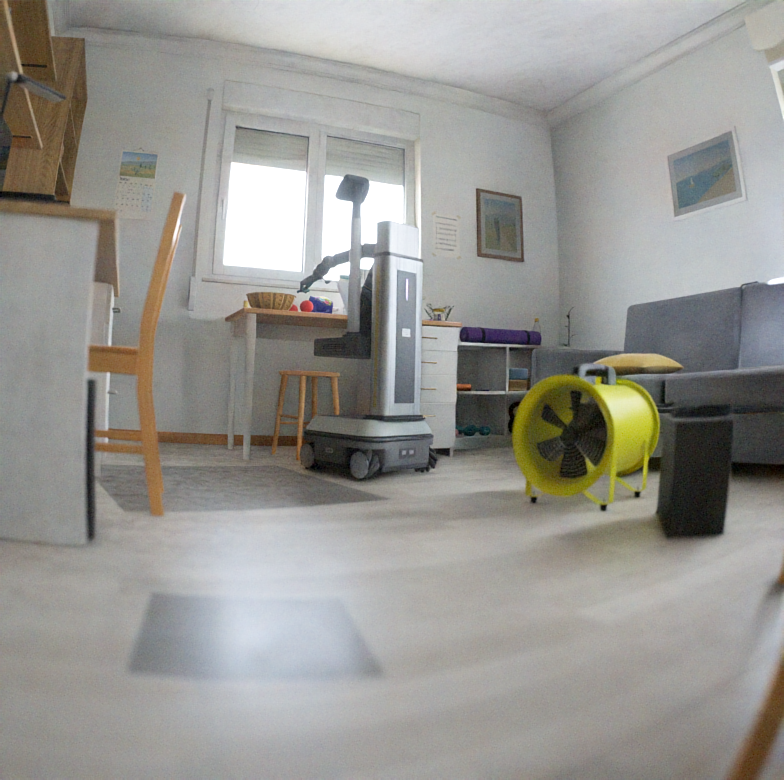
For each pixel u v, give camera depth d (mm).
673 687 532
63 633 699
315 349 2753
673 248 3437
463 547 1356
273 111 3941
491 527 1556
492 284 4321
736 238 2949
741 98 2873
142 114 3624
